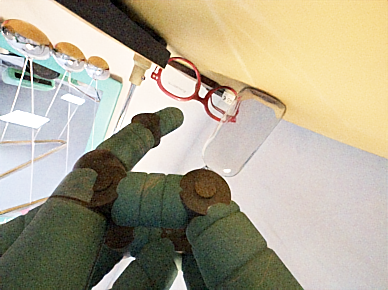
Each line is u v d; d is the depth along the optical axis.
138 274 0.058
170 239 0.068
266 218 0.207
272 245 0.192
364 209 0.144
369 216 0.141
